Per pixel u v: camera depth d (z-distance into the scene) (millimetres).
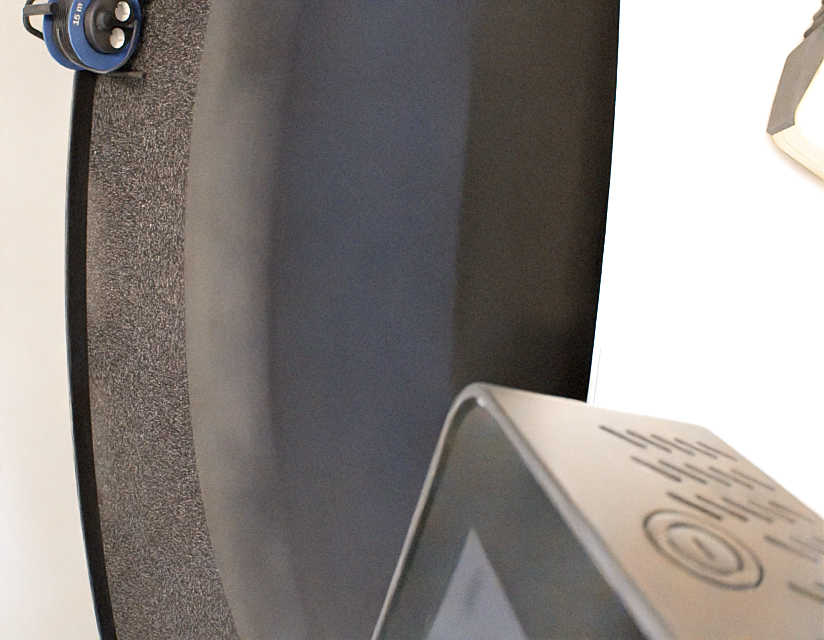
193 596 1301
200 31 1068
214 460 170
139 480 1292
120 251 1205
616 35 300
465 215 229
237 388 162
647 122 179
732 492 51
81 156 1175
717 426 187
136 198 1171
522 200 261
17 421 1106
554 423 56
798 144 148
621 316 192
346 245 175
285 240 158
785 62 158
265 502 167
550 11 237
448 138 210
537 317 292
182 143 1115
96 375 1284
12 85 969
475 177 230
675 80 175
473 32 204
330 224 168
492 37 213
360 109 167
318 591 177
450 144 212
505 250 257
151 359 1220
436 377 228
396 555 208
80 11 928
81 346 1261
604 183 380
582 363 361
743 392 182
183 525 1269
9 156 1001
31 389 1137
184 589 1307
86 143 1181
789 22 160
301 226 160
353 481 187
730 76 169
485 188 236
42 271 1131
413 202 201
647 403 193
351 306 180
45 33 948
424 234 211
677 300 185
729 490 51
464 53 204
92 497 1335
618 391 195
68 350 1224
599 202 373
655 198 183
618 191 186
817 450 177
